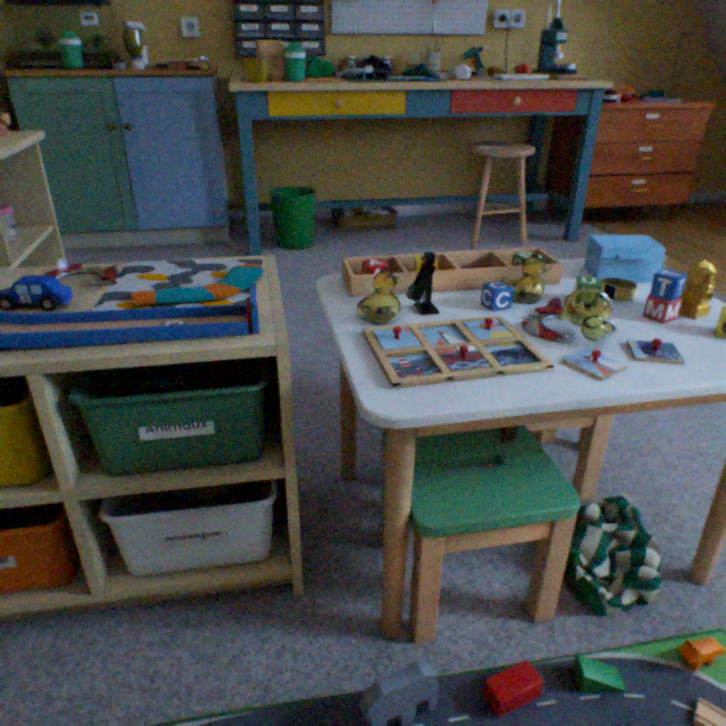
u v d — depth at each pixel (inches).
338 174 130.83
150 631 40.60
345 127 126.61
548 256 47.12
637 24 127.38
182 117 105.55
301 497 52.56
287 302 91.59
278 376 34.73
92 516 39.18
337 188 132.20
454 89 102.29
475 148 109.02
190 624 41.10
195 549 40.72
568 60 128.30
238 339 34.30
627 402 32.12
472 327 38.08
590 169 123.26
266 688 37.07
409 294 40.56
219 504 46.05
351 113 102.04
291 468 37.92
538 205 141.99
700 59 133.19
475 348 35.48
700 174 146.19
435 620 39.00
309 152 127.63
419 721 35.08
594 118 109.70
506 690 35.13
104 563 40.99
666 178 127.20
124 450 36.16
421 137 130.34
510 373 33.39
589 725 34.92
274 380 47.72
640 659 38.66
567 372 33.79
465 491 37.32
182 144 107.58
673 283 38.43
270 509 40.35
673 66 132.85
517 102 104.89
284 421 36.19
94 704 36.13
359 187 132.96
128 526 38.57
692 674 37.76
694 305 40.23
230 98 120.17
